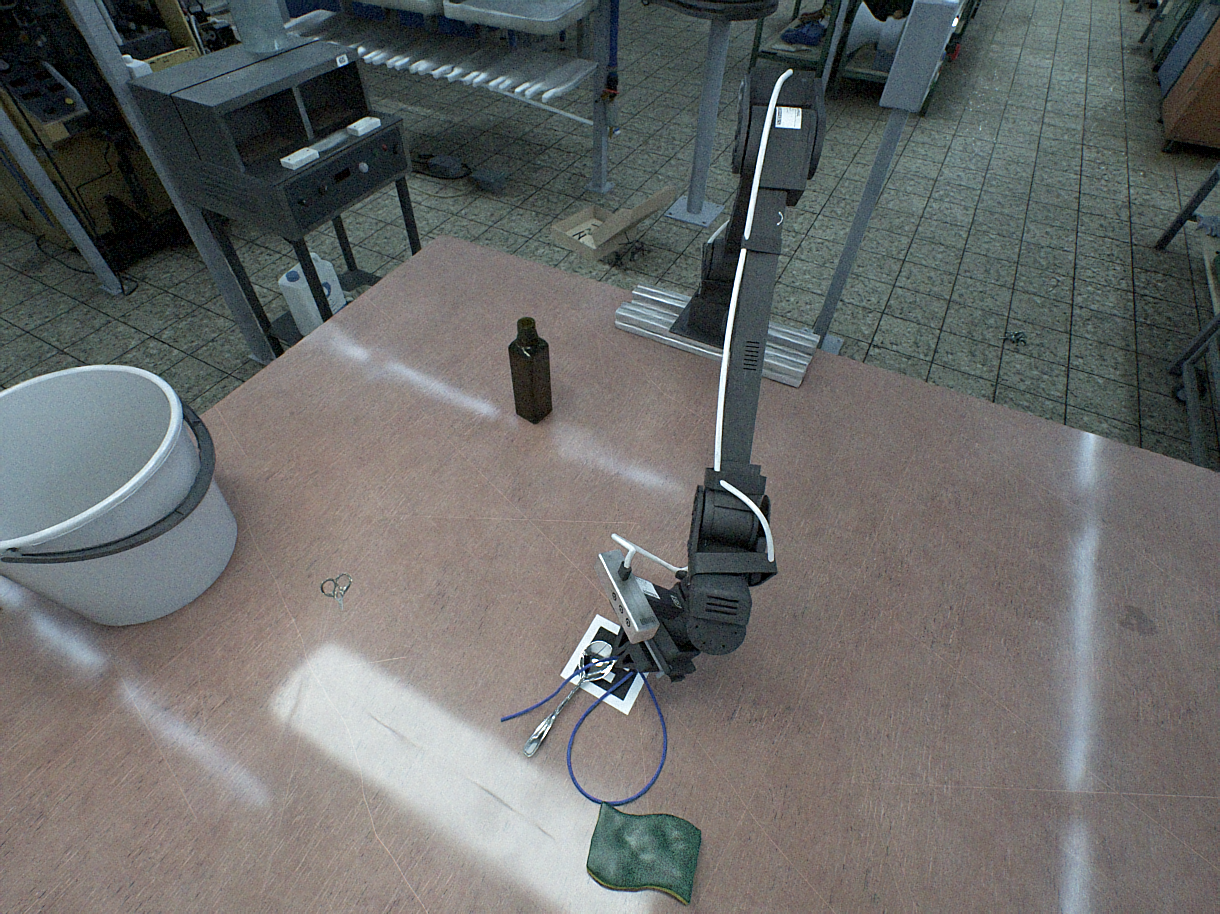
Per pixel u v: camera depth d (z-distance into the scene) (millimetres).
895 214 3351
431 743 711
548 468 984
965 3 1742
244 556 876
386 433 1034
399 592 839
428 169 3707
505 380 1121
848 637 797
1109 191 3528
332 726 724
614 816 640
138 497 676
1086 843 647
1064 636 798
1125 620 813
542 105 4374
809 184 3582
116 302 2813
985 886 622
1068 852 642
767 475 975
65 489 839
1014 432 1037
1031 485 962
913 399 1089
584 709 737
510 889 620
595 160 3425
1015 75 4786
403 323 1232
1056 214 3353
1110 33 5498
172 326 2697
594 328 1222
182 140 1787
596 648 777
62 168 2808
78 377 779
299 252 1909
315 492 952
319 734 718
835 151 3877
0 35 2469
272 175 1743
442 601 830
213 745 710
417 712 734
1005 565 867
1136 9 5937
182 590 799
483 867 633
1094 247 3130
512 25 2550
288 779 687
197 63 1834
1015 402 2386
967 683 758
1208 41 3781
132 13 2760
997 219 3316
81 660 776
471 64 2924
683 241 3166
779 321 2723
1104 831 654
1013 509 931
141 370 774
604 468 984
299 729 722
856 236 2191
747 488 616
